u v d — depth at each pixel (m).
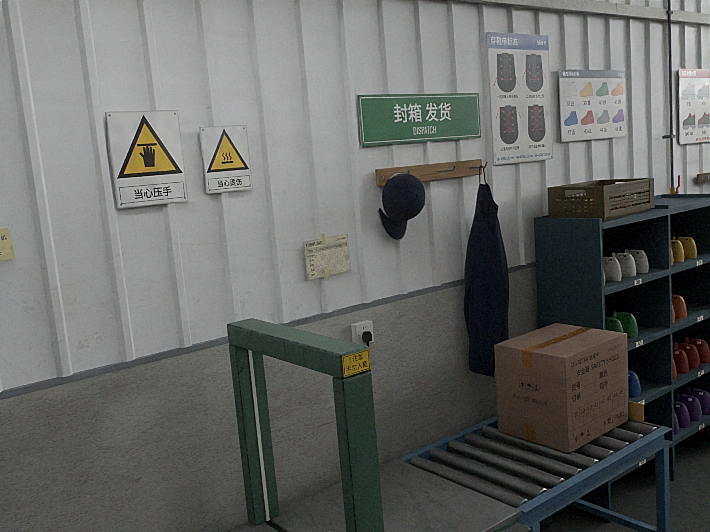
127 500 2.329
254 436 2.367
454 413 3.266
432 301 3.132
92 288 2.233
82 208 2.198
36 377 2.147
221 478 2.539
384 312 2.964
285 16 2.601
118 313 2.278
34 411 2.132
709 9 4.506
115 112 2.221
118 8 2.227
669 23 4.097
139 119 2.269
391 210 2.849
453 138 3.143
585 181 3.806
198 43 2.399
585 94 3.721
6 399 2.082
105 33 2.207
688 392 4.113
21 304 2.108
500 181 3.386
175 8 2.341
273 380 2.648
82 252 2.207
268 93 2.577
